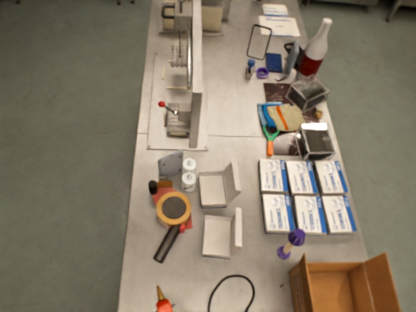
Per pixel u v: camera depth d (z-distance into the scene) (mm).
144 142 1215
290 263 1015
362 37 2998
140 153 1188
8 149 2137
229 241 1037
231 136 1256
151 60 1443
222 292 958
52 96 2394
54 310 1657
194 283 966
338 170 1168
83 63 2589
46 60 2583
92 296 1708
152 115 1273
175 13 1122
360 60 2823
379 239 1974
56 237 1858
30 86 2432
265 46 1540
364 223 2024
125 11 2966
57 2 2987
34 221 1897
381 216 2056
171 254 1006
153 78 1376
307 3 3189
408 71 2801
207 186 1134
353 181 2178
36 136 2204
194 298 944
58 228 1886
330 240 1062
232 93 1372
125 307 920
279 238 1055
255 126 1287
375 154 2306
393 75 2756
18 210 1925
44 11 2908
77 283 1737
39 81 2463
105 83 2492
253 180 1160
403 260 1911
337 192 1121
